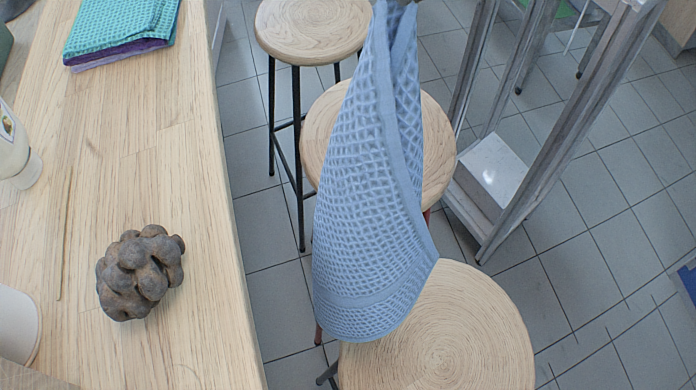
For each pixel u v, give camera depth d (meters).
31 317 0.278
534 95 1.833
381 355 0.540
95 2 0.464
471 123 1.734
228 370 0.279
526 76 1.720
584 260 1.398
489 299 0.579
